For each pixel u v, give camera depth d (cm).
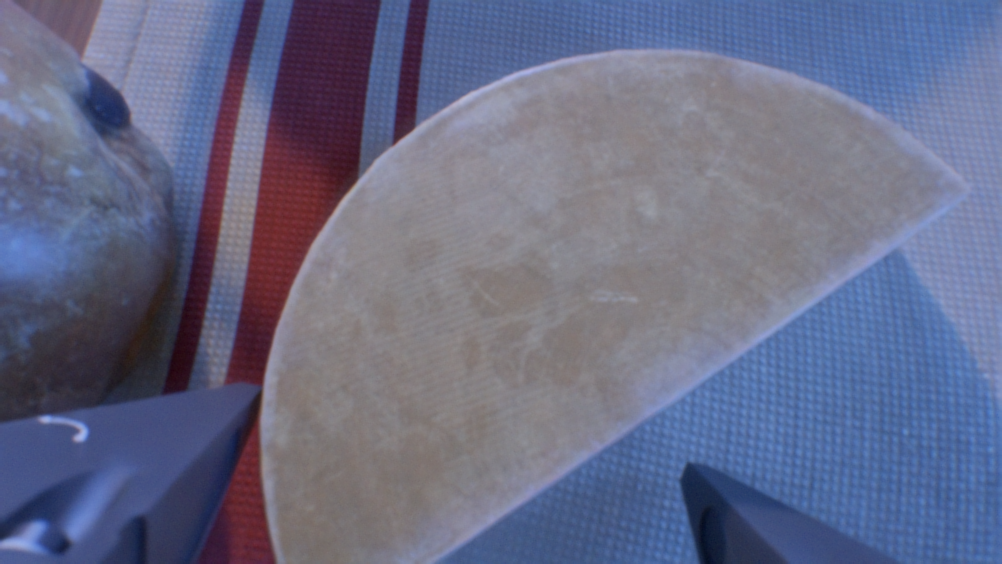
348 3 16.8
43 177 11.1
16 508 6.8
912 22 16.6
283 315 11.7
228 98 16.0
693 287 11.7
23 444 8.1
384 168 12.5
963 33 16.6
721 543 11.5
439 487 10.7
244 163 15.6
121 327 12.4
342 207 12.3
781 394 14.1
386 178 12.5
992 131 15.8
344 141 15.7
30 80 11.9
